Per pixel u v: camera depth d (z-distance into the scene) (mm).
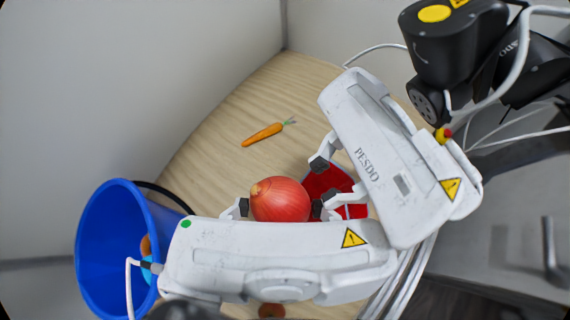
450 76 82
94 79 199
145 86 328
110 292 170
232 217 167
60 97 152
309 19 568
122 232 292
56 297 144
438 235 566
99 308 128
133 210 322
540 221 169
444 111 101
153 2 214
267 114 597
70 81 158
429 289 835
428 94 109
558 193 150
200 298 89
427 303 784
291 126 573
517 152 163
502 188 322
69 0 99
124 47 224
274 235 141
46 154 155
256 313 338
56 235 195
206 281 93
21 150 115
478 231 351
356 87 183
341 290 93
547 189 177
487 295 289
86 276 159
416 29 74
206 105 576
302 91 638
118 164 342
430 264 497
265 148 544
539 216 176
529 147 141
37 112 125
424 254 345
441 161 95
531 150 138
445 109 101
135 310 149
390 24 403
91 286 151
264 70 701
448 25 58
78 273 149
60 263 198
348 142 163
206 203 476
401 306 286
